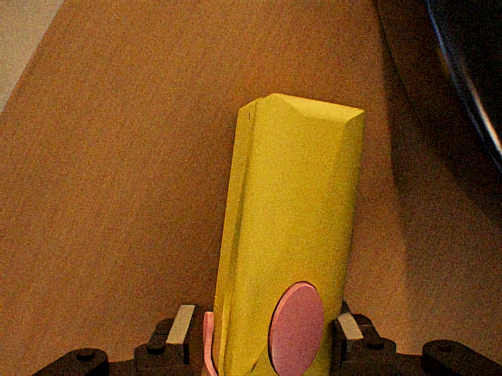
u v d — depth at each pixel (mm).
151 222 188
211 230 193
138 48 185
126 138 185
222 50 192
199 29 190
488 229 221
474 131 162
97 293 184
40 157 179
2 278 176
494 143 160
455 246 217
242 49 194
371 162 206
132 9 184
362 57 205
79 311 183
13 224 177
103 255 185
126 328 187
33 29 1007
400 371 127
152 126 187
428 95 178
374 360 125
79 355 127
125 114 185
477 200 197
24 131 177
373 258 208
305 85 199
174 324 157
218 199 193
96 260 184
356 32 204
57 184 180
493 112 158
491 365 114
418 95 186
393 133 208
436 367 122
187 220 191
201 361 172
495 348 225
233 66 193
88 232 183
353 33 203
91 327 184
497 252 223
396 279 211
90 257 184
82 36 180
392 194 209
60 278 181
